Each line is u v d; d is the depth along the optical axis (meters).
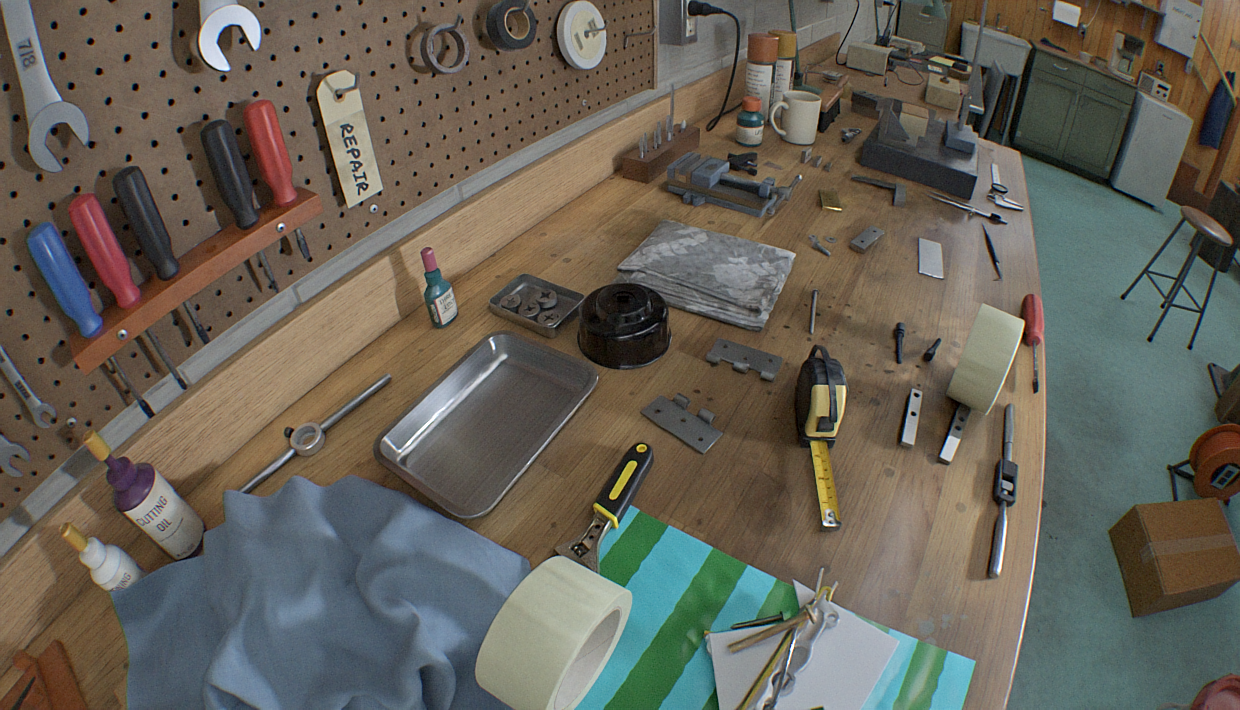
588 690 0.318
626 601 0.320
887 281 0.676
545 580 0.290
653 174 0.902
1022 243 0.757
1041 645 0.967
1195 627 0.829
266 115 0.363
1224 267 2.247
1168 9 2.273
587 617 0.270
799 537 0.410
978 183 0.932
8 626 0.231
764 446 0.484
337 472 0.464
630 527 0.424
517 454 0.483
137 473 0.328
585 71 0.754
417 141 0.557
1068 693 0.844
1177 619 0.875
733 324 0.615
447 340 0.608
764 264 0.683
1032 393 0.508
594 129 0.864
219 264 0.367
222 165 0.348
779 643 0.329
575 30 0.671
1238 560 0.810
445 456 0.481
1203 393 1.516
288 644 0.296
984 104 2.157
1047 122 3.213
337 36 0.422
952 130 0.952
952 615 0.338
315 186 0.468
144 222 0.301
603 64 0.783
